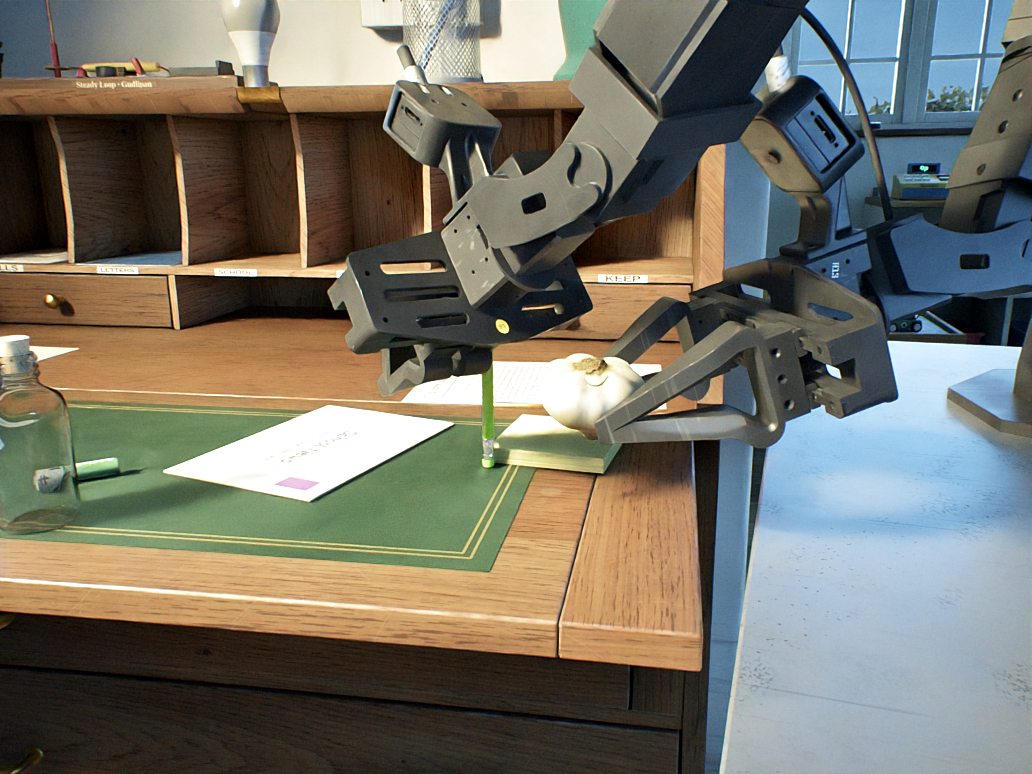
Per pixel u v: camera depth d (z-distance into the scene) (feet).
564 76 2.913
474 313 1.442
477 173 1.450
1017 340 11.866
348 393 2.396
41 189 3.895
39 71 3.877
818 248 1.315
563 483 1.725
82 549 1.460
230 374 2.620
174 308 3.297
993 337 11.774
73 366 2.737
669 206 3.438
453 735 2.531
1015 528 1.444
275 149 3.662
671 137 1.099
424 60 2.955
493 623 1.234
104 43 3.794
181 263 3.366
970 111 12.737
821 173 1.256
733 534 3.847
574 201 1.199
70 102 2.980
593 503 1.625
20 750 2.830
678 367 1.233
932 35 12.575
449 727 2.527
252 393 2.405
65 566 1.401
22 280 3.379
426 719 2.534
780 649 1.095
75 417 2.192
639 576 1.344
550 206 1.229
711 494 2.220
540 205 1.298
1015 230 1.328
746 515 3.831
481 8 3.437
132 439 2.017
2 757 2.850
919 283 1.314
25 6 3.815
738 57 1.057
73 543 1.484
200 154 3.371
